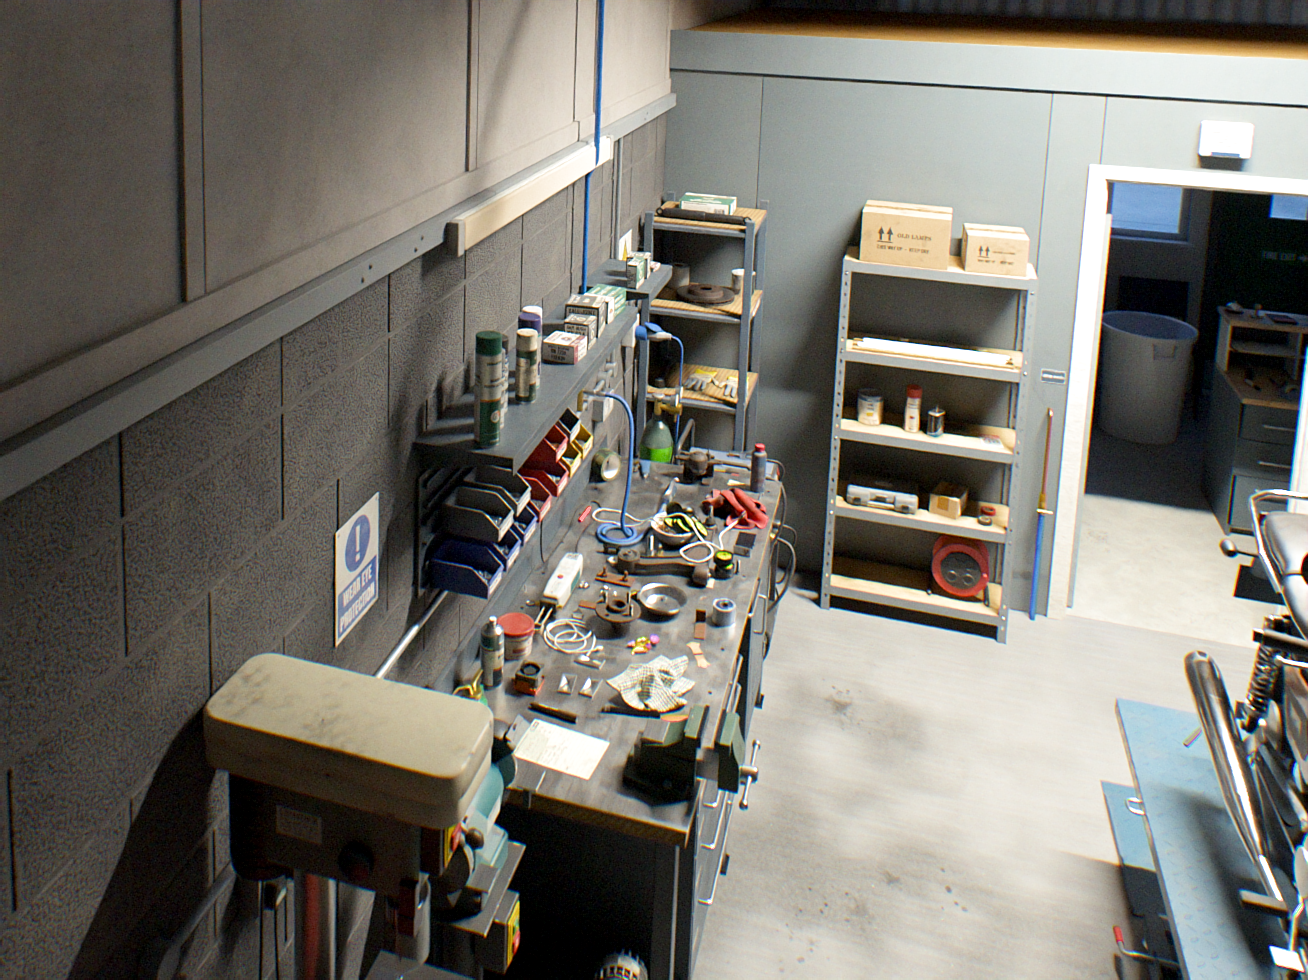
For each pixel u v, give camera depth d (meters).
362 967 2.713
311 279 2.222
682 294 5.115
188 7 1.802
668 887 2.713
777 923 3.479
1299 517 3.141
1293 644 2.221
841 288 4.955
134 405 1.682
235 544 2.052
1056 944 3.432
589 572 3.741
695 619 3.478
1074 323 4.960
